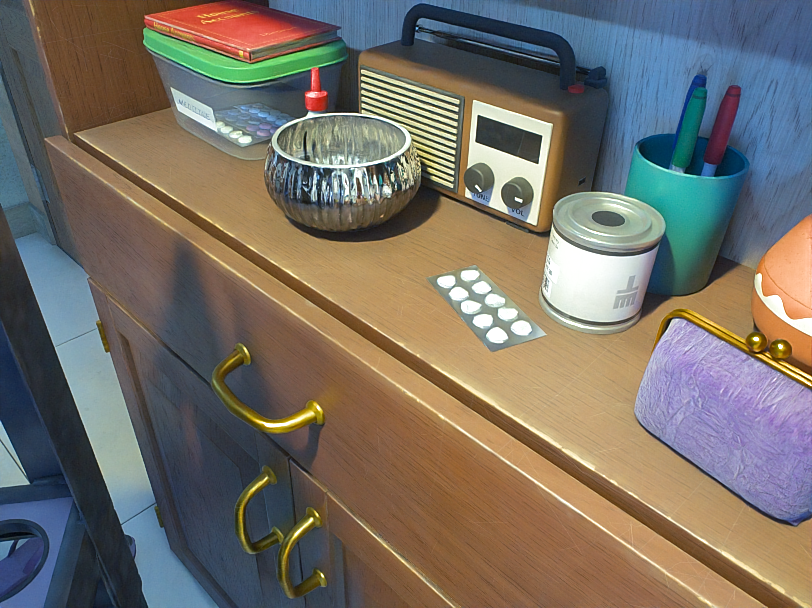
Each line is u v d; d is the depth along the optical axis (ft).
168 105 2.569
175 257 1.930
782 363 1.060
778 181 1.603
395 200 1.720
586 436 1.249
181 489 3.029
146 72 2.452
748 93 1.570
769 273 1.343
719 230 1.529
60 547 1.528
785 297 1.292
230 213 1.910
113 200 2.099
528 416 1.287
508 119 1.703
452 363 1.407
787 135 1.548
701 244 1.533
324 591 2.208
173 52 2.122
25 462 1.636
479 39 2.043
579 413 1.297
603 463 1.197
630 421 1.282
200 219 1.907
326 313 1.561
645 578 1.078
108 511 1.712
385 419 1.459
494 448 1.238
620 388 1.356
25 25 4.881
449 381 1.380
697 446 1.157
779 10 1.458
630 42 1.718
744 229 1.708
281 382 1.766
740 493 1.117
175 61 2.126
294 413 1.789
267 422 1.636
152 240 2.003
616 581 1.132
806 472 1.014
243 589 2.979
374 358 1.435
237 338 1.853
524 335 1.484
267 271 1.749
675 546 1.079
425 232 1.845
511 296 1.607
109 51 2.327
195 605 3.741
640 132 1.799
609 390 1.350
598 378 1.378
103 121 2.416
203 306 1.932
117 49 2.344
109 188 2.080
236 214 1.906
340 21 2.440
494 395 1.332
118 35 2.326
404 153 1.719
